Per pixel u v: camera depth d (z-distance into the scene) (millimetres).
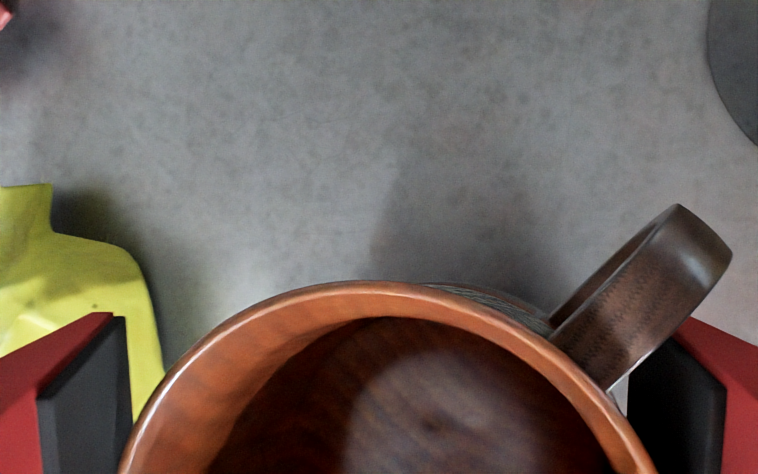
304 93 194
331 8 191
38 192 194
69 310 178
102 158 208
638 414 130
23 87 212
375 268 192
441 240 188
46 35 209
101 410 120
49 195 199
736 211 172
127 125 205
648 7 174
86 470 113
